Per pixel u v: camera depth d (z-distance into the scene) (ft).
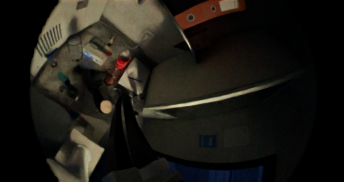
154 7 0.810
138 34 1.324
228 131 1.867
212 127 2.278
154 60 2.140
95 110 0.669
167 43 1.613
